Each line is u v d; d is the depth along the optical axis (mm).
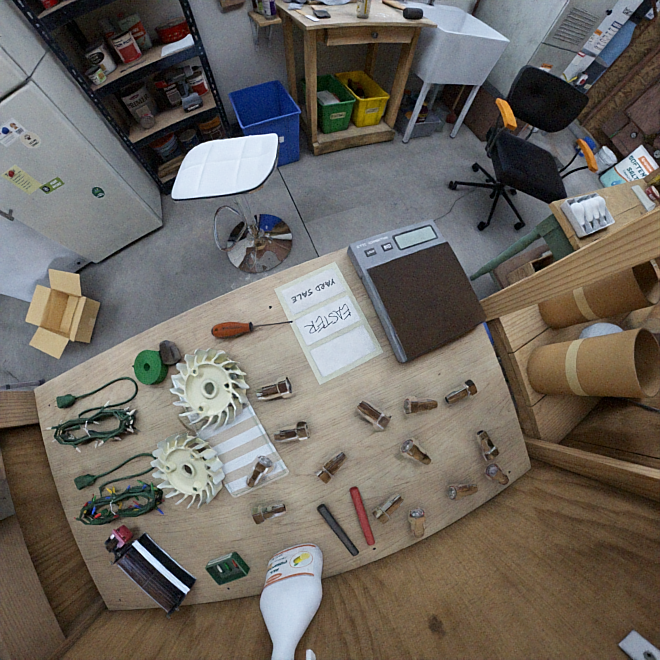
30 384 1057
